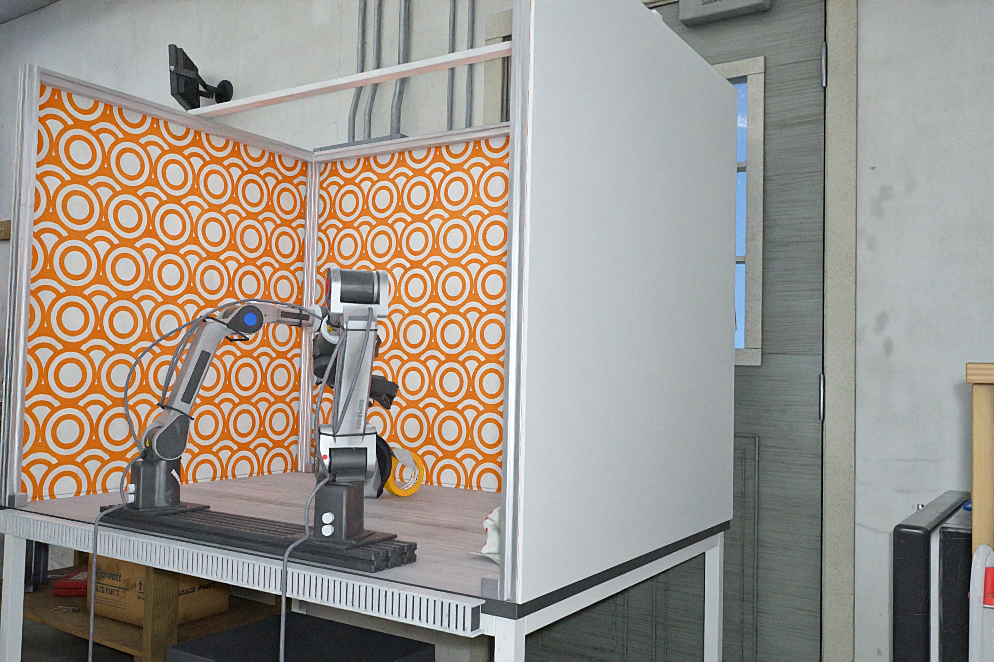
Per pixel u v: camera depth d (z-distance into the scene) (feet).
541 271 4.024
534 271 3.971
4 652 6.102
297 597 4.445
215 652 5.833
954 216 6.244
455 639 8.521
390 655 5.857
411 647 6.036
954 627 4.162
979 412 2.764
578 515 4.321
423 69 6.209
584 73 4.396
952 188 6.260
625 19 4.813
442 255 7.865
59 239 6.557
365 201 8.393
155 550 5.088
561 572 4.172
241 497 6.797
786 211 6.926
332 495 4.570
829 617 6.535
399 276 8.120
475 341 7.625
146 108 7.075
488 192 7.631
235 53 10.857
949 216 6.262
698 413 5.751
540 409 4.011
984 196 6.143
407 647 6.034
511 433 3.952
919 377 6.320
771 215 6.991
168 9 11.692
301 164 8.648
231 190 7.918
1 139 14.064
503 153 7.567
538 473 3.993
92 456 6.773
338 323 4.566
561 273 4.185
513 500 3.906
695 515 5.696
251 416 8.102
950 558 4.186
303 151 8.538
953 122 6.278
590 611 7.721
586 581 4.434
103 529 5.413
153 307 7.233
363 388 4.574
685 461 5.549
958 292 6.205
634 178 4.905
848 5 6.679
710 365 5.951
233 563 4.715
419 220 8.027
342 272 4.526
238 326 5.746
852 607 6.448
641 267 4.982
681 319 5.502
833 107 6.704
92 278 6.779
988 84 6.164
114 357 6.933
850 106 6.634
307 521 4.490
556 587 4.131
